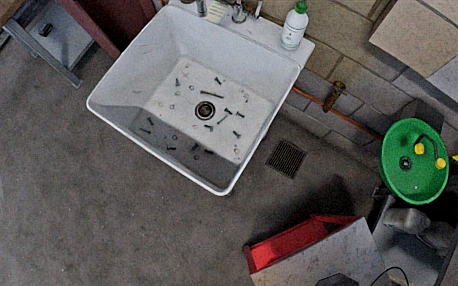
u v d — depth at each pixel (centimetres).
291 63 80.8
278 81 94.1
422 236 117.2
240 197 152.2
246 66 97.2
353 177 155.1
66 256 140.0
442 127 76.4
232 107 108.8
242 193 152.8
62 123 164.9
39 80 175.1
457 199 118.4
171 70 113.8
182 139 105.0
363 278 79.2
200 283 138.0
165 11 88.1
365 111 108.4
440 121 76.8
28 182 152.8
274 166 157.1
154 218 148.4
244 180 155.0
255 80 102.6
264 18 93.4
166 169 156.6
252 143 104.6
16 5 93.9
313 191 152.9
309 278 79.8
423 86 74.1
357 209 149.5
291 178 154.8
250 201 151.5
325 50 90.2
